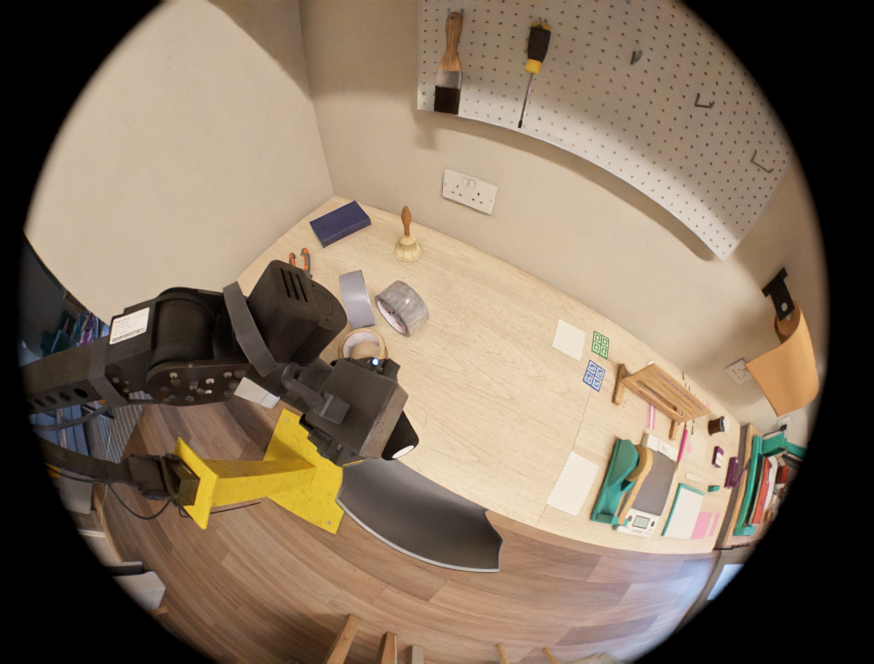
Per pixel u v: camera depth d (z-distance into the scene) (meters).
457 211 0.641
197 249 0.480
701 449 0.337
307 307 0.146
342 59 0.374
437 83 0.320
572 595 0.516
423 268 0.657
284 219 0.727
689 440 0.367
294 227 0.756
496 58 0.268
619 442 0.393
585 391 0.482
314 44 0.340
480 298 0.610
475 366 0.518
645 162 0.249
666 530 0.231
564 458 0.406
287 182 0.653
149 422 0.906
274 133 0.501
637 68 0.129
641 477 0.284
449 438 0.439
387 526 0.337
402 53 0.326
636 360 0.517
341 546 0.767
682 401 0.347
